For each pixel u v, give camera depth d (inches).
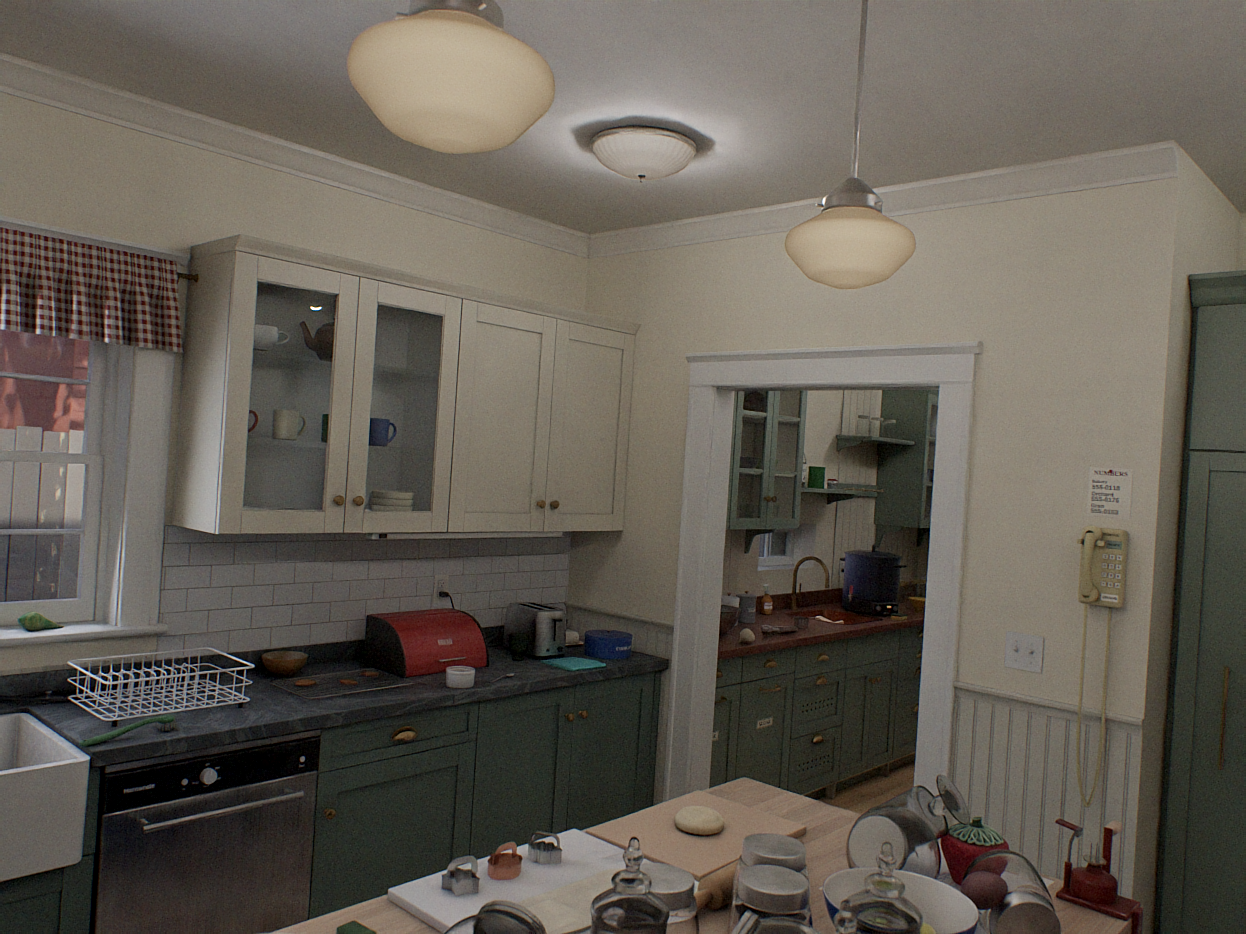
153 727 103.20
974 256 126.37
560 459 154.54
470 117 43.89
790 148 119.59
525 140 122.97
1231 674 112.49
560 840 77.54
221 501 114.48
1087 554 111.71
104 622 120.68
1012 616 121.01
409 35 41.55
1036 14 82.06
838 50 91.39
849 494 235.09
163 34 97.61
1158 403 110.89
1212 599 114.12
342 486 126.15
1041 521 119.13
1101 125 105.72
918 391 250.22
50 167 111.30
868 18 84.68
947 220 129.10
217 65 104.80
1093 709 113.66
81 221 113.93
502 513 146.26
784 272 146.31
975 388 125.50
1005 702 120.83
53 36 99.86
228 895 105.78
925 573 274.94
